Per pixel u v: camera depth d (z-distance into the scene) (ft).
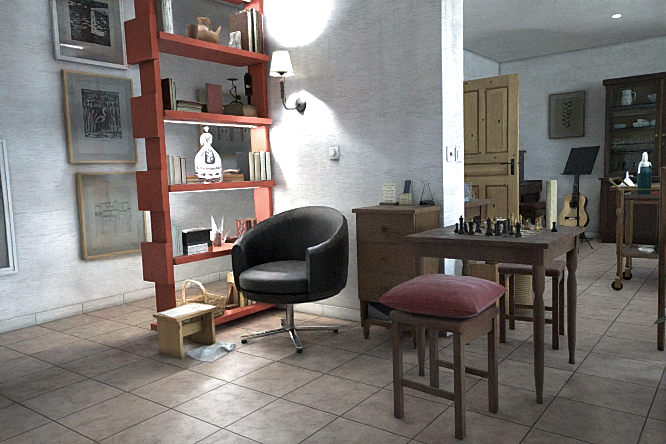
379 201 11.256
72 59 13.078
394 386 7.212
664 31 20.825
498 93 19.871
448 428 6.912
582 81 23.349
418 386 6.975
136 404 8.000
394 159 10.938
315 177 12.235
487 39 20.692
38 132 12.621
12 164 12.201
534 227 8.618
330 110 11.792
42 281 12.791
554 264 9.995
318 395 8.049
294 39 12.205
